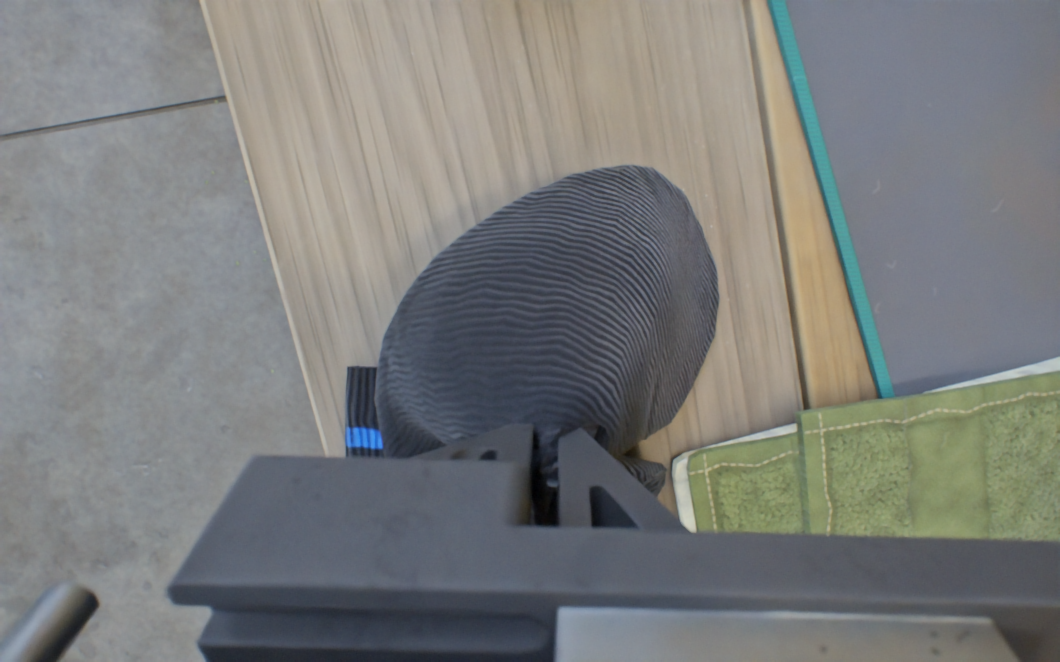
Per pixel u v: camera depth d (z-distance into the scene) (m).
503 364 0.118
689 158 0.187
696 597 0.050
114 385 0.924
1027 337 0.205
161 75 0.879
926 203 0.195
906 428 0.187
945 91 0.191
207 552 0.052
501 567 0.052
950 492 0.191
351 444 0.181
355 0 0.170
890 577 0.052
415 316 0.142
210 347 0.934
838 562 0.053
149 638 0.979
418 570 0.051
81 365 0.915
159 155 0.892
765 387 0.200
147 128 0.885
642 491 0.094
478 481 0.061
